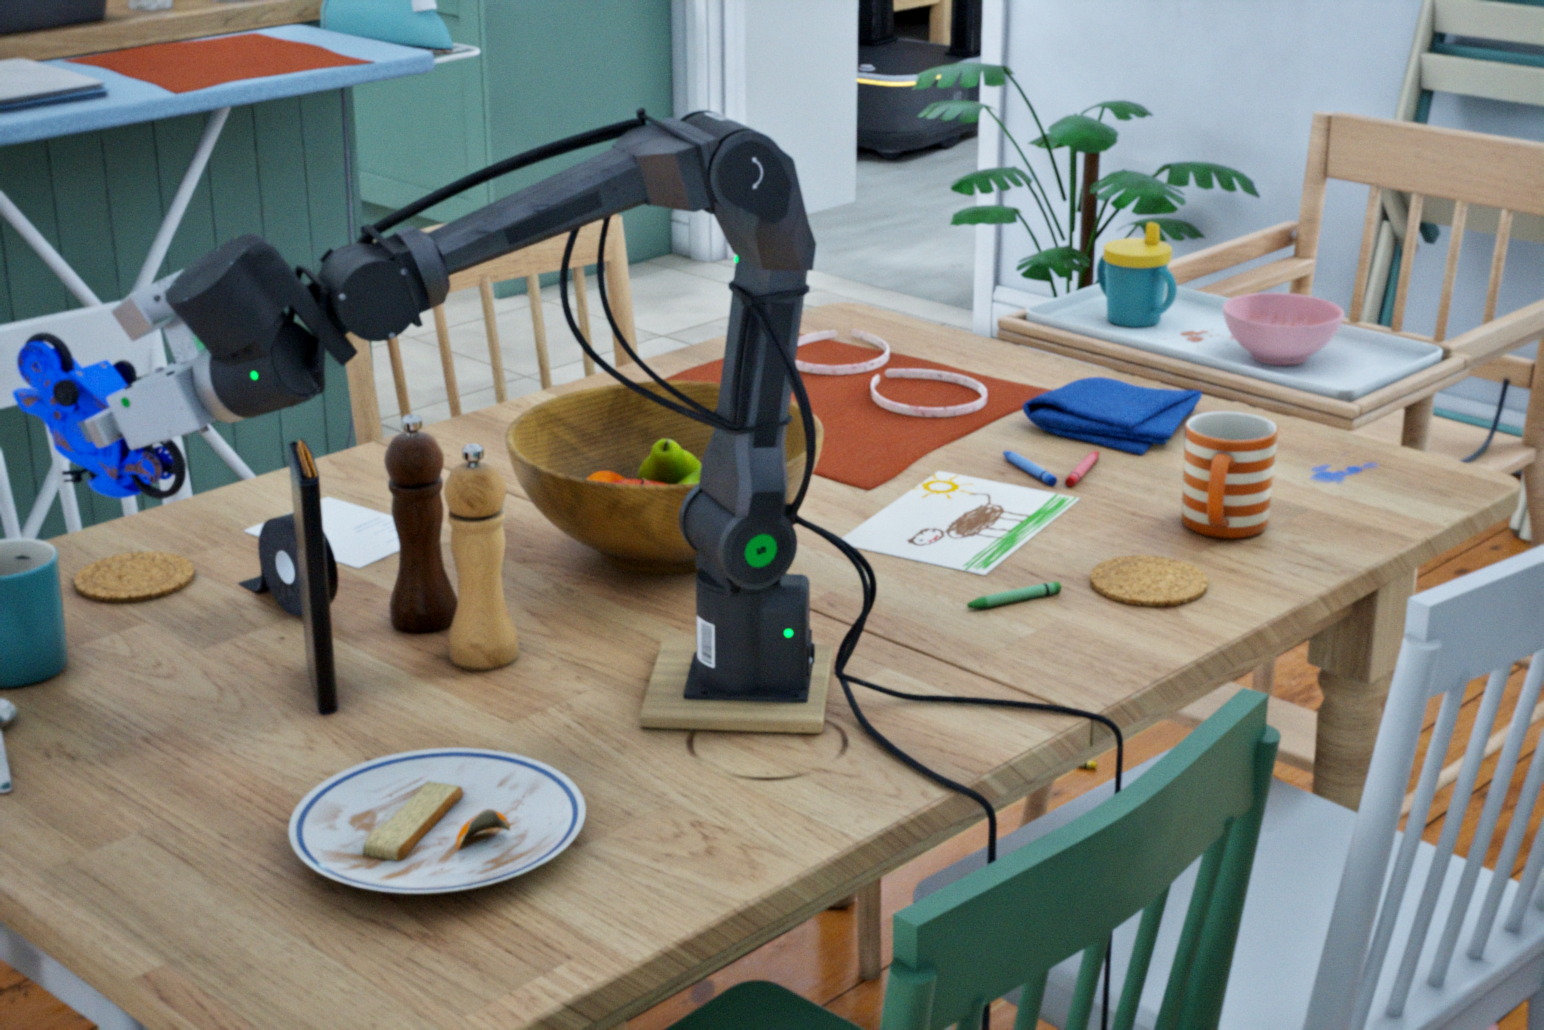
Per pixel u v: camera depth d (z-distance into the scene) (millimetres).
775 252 1636
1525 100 4026
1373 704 2258
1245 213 4606
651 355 5037
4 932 2096
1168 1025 1552
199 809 1620
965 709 1760
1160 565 2005
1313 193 2978
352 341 2542
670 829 1591
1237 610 1930
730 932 1493
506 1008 1390
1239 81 4533
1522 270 4223
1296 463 2255
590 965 1433
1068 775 3237
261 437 4083
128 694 1791
